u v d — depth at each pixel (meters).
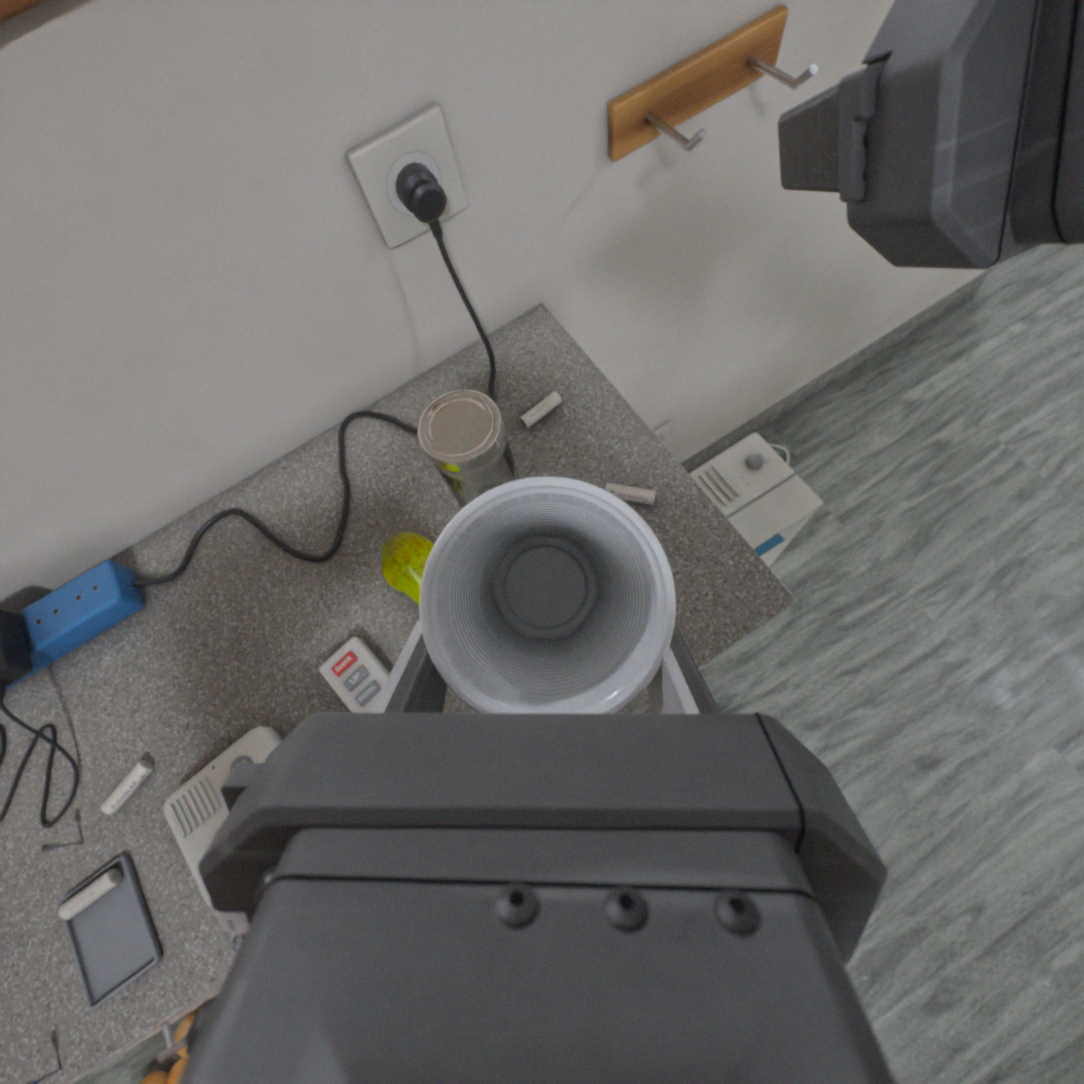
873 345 1.392
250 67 0.353
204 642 0.563
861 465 1.372
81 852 0.507
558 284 0.647
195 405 0.522
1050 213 0.104
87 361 0.440
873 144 0.112
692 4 0.471
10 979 0.478
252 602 0.571
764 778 0.091
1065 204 0.101
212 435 0.558
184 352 0.476
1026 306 1.461
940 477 1.335
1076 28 0.090
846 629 1.246
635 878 0.079
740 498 0.919
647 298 0.757
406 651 0.150
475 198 0.506
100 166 0.352
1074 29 0.090
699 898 0.076
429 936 0.072
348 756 0.097
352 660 0.507
